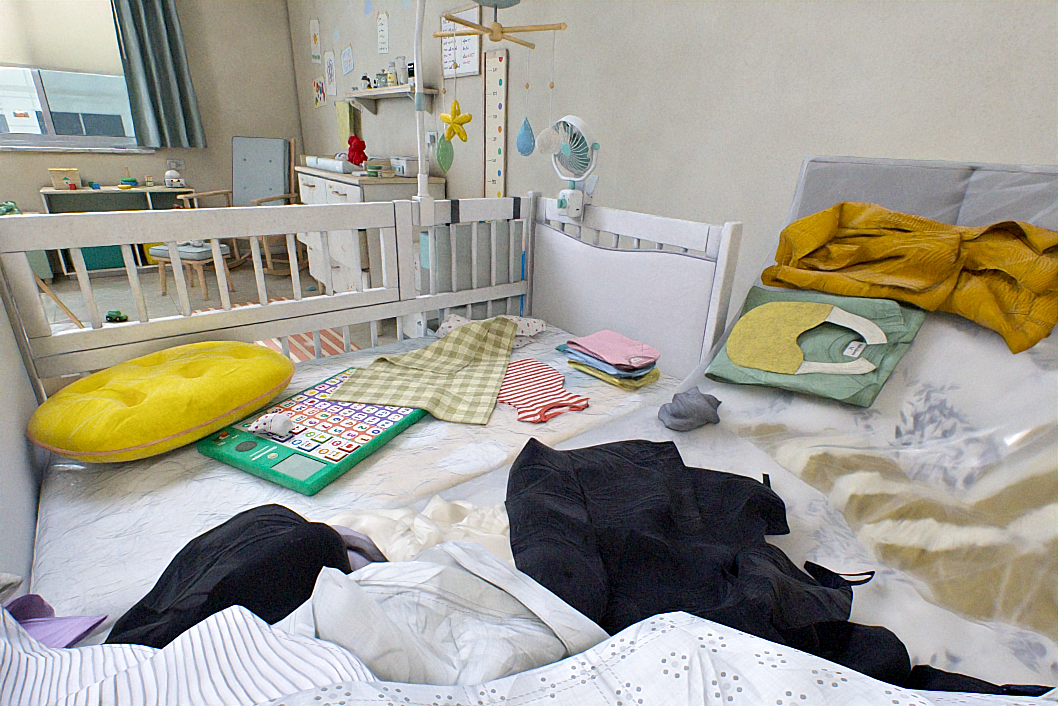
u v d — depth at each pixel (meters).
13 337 0.915
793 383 0.925
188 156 4.344
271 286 3.944
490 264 1.572
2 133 3.724
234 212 1.100
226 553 0.481
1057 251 0.854
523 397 1.121
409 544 0.536
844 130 1.384
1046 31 1.066
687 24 1.668
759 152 1.571
